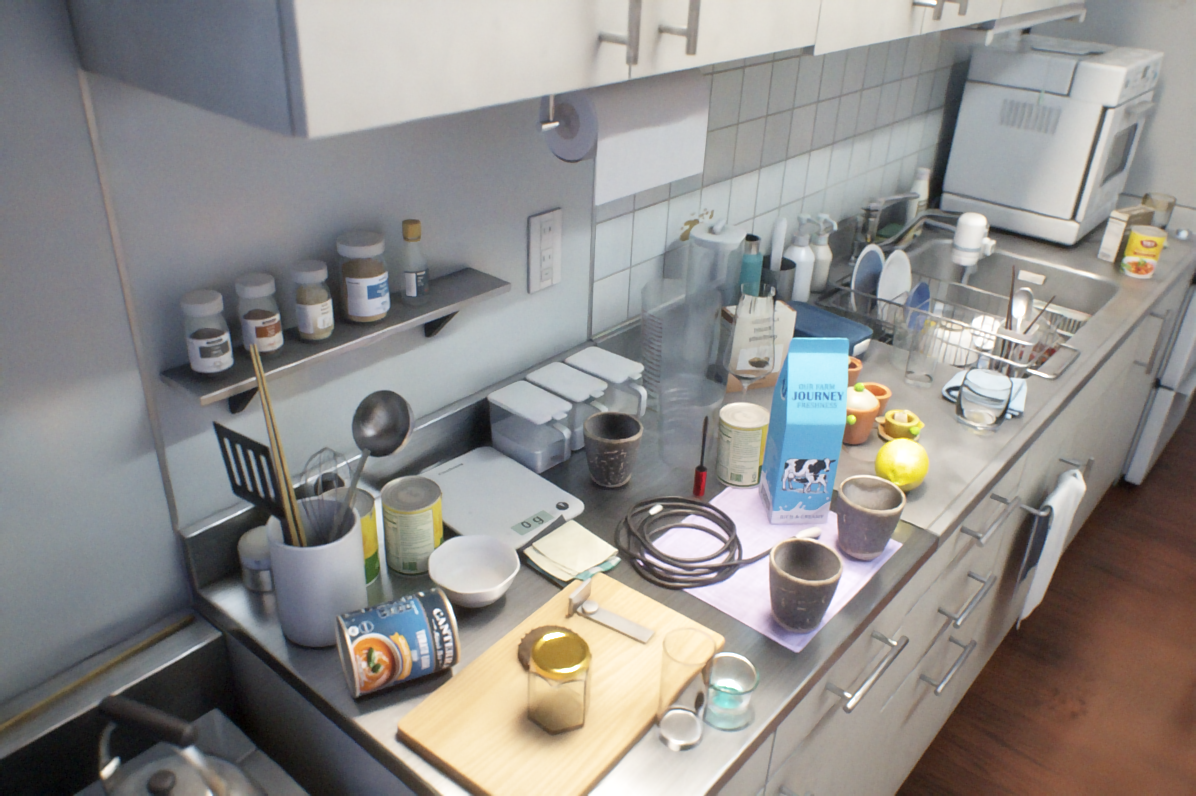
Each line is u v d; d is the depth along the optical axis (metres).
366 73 0.712
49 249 0.917
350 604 1.081
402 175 1.213
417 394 1.369
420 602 1.034
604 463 1.364
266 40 0.681
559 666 0.944
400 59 0.731
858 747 1.472
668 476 1.431
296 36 0.660
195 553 1.145
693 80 1.221
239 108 0.734
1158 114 2.600
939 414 1.636
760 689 1.064
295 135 0.706
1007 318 1.773
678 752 0.983
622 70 0.934
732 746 0.993
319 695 1.032
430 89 0.762
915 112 2.375
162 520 1.116
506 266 1.421
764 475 1.366
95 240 0.947
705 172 1.742
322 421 1.251
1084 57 2.308
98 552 1.067
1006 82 2.361
